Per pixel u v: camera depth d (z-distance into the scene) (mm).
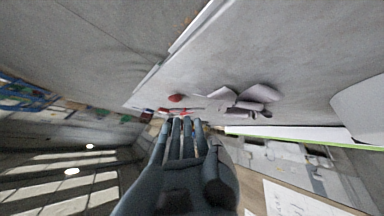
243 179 386
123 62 1129
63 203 3893
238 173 408
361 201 1852
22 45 1196
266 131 262
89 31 790
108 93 2835
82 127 10119
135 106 408
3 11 764
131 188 54
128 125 13096
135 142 12822
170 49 166
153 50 856
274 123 237
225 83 109
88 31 792
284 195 298
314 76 75
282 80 86
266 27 51
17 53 1439
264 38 56
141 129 14096
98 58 1149
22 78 3139
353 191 1964
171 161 89
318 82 81
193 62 86
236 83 105
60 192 4372
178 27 622
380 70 61
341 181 2095
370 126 65
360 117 71
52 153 8134
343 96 82
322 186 2178
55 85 3203
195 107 235
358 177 1985
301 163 2570
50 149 8416
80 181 5258
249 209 329
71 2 601
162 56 907
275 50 61
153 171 71
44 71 2011
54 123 8968
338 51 55
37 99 4473
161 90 168
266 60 70
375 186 1609
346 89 79
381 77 62
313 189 2230
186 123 152
